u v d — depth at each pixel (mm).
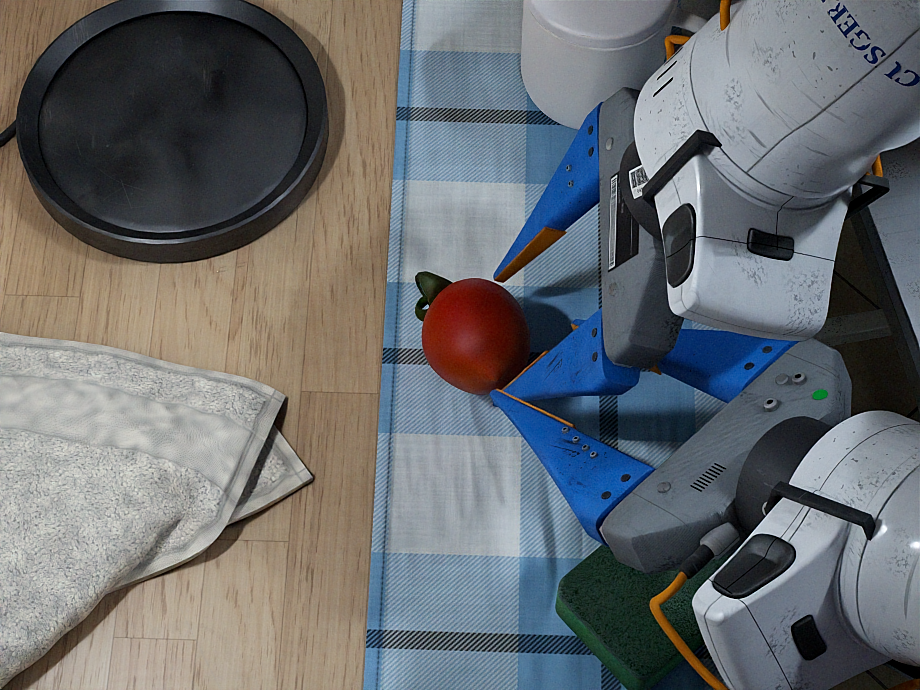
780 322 711
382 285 994
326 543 921
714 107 691
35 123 1023
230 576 913
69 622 880
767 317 708
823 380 773
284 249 1004
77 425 919
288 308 987
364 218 1014
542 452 828
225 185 1005
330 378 966
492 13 1083
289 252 1003
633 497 766
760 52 661
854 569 665
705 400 961
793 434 732
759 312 706
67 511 891
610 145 825
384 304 988
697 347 837
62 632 880
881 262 1208
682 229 711
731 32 688
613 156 822
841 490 677
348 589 910
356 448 947
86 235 993
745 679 684
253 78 1040
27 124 1019
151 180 1006
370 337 978
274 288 992
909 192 1225
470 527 925
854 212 734
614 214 809
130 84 1038
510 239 1008
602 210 822
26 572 877
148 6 1061
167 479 907
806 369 783
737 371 808
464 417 955
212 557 917
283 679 887
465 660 892
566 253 1004
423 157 1033
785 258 710
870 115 647
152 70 1042
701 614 674
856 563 664
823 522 673
